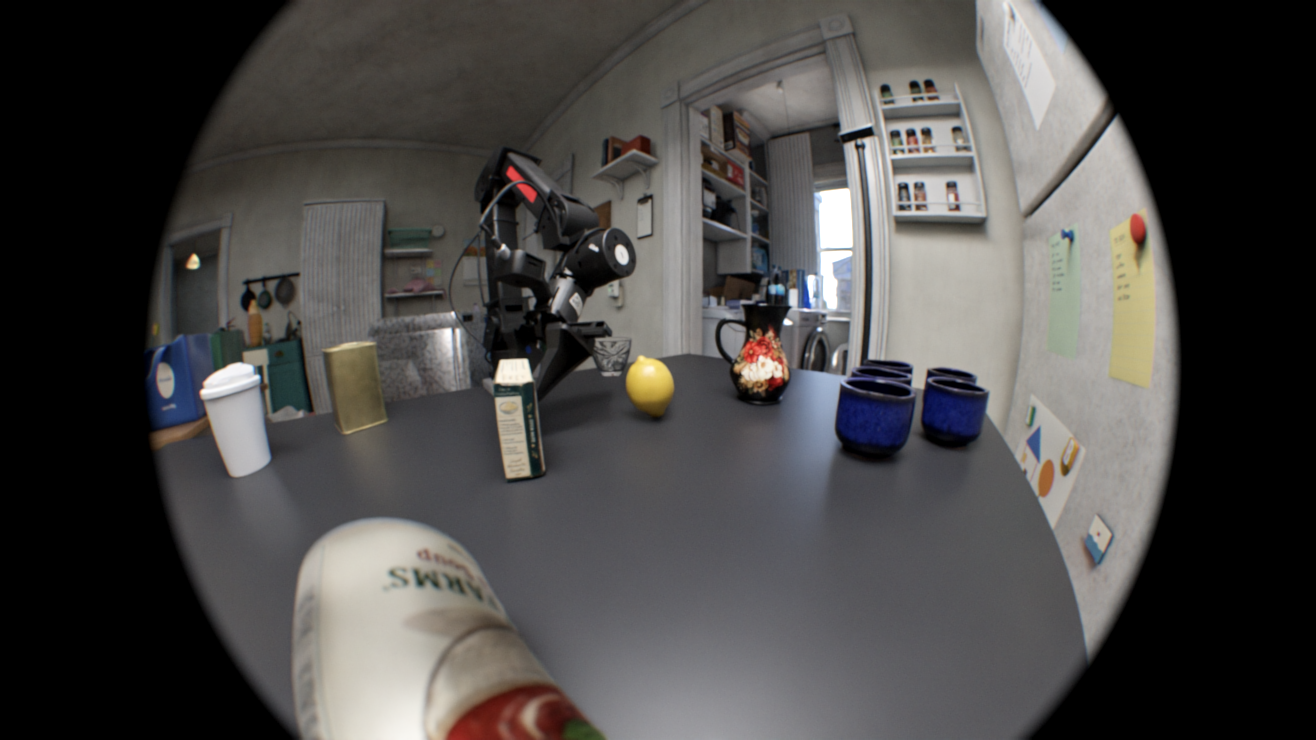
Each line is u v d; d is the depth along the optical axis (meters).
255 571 0.054
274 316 1.368
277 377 1.263
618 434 0.348
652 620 0.118
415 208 2.265
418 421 0.351
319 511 0.136
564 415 0.408
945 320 0.696
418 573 0.057
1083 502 0.112
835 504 0.200
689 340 1.523
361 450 0.245
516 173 0.415
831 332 2.605
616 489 0.236
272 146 0.876
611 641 0.106
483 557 0.147
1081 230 0.135
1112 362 0.097
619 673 0.089
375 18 0.547
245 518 0.081
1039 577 0.067
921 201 0.642
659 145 1.424
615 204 1.745
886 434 0.237
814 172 2.409
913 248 0.735
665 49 1.260
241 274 1.001
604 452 0.302
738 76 1.026
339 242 1.601
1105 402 0.106
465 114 1.897
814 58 0.803
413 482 0.211
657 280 1.574
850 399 0.264
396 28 0.713
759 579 0.141
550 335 0.316
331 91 0.869
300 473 0.169
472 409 0.416
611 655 0.098
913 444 0.280
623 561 0.159
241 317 1.068
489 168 0.433
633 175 1.598
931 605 0.093
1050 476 0.205
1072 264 0.174
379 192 1.949
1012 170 0.422
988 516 0.138
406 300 2.387
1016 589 0.072
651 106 1.416
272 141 0.835
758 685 0.081
